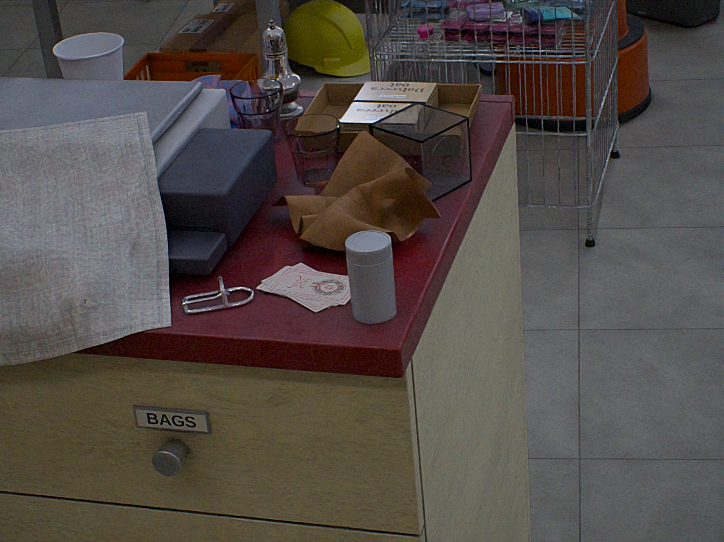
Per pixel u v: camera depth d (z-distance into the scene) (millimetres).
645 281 3253
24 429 1557
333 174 1642
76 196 1548
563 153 3862
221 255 1517
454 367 1594
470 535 1735
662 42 4491
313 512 1509
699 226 3453
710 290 3197
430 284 1463
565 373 2963
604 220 3518
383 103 1774
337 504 1495
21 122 1657
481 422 1762
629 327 3093
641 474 2659
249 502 1525
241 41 3842
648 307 3157
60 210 1537
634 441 2746
